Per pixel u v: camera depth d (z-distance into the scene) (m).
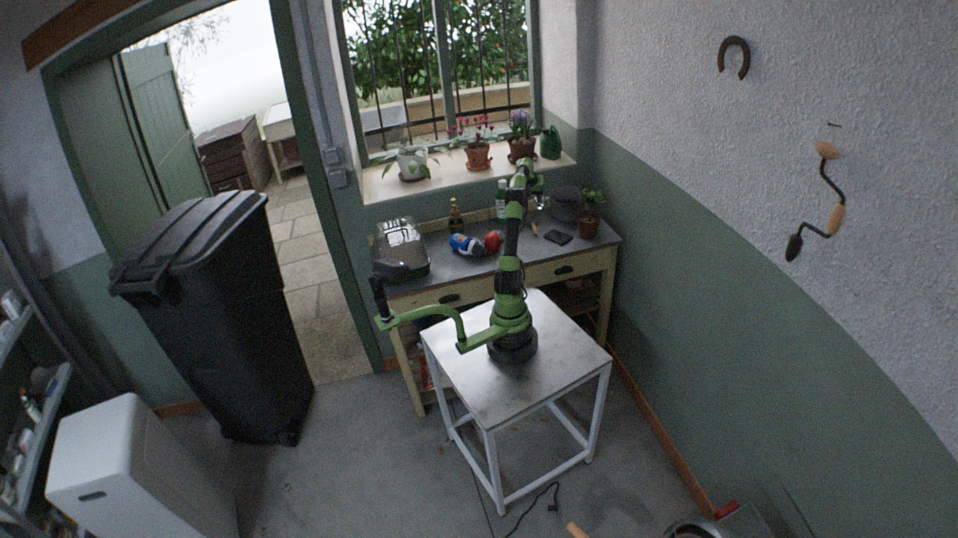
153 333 1.478
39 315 1.078
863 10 0.517
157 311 1.398
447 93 2.024
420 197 1.857
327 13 1.351
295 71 1.364
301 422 2.060
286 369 1.945
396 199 1.828
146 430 1.147
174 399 2.039
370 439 2.022
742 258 1.162
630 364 2.098
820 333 0.895
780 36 0.770
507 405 1.283
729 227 1.190
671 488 1.697
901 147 0.554
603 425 2.014
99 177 1.317
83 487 0.830
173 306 1.293
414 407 2.061
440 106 5.363
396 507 1.728
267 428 1.861
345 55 1.754
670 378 1.731
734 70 0.970
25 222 1.133
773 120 0.898
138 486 0.952
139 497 0.972
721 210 1.208
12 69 0.750
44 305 1.286
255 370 1.653
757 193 1.035
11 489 0.658
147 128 1.826
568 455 1.901
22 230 1.140
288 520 1.644
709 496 1.527
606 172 1.891
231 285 1.470
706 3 0.963
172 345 1.516
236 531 1.503
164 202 2.003
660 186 1.507
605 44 1.564
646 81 1.390
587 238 1.814
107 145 1.379
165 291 1.249
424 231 1.927
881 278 0.680
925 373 0.570
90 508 0.877
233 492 1.732
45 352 1.306
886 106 0.560
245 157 4.046
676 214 1.453
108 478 0.874
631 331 2.017
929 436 0.548
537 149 2.141
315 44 1.339
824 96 0.714
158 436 1.215
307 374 2.190
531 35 1.957
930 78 0.430
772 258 1.034
